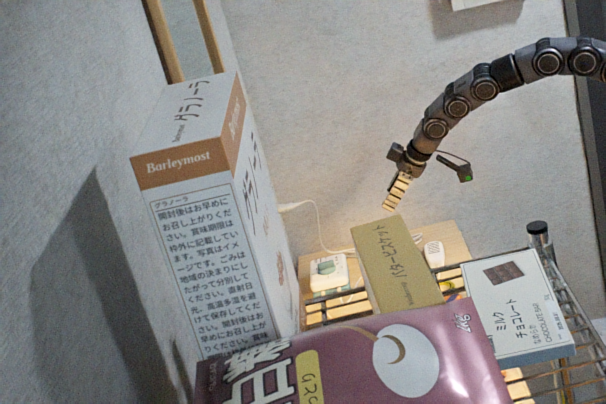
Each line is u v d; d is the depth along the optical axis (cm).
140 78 94.3
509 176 198.4
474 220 200.9
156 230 58.8
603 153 216.8
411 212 198.0
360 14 181.4
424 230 194.4
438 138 146.7
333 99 186.7
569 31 188.1
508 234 203.3
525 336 69.1
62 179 63.5
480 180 197.7
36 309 53.7
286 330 65.7
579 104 194.1
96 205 69.6
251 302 61.5
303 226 195.5
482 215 200.7
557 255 206.9
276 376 54.9
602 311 213.9
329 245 197.9
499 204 200.4
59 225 60.7
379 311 66.5
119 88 84.9
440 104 143.9
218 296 61.0
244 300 61.4
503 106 192.6
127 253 74.7
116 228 73.3
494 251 204.3
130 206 79.0
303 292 179.0
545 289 74.9
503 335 69.8
